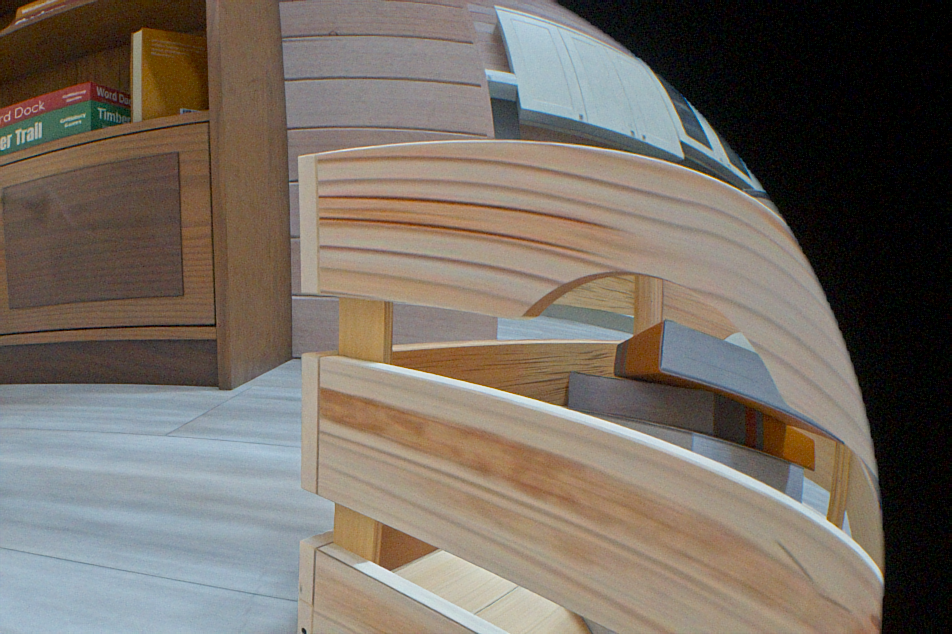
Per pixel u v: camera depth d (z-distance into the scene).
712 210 0.097
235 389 0.941
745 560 0.129
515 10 2.215
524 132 2.913
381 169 0.192
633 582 0.166
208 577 0.411
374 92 0.874
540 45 2.195
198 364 0.954
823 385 0.085
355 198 0.208
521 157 0.145
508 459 0.196
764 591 0.124
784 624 0.118
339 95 0.901
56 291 0.959
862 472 0.193
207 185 0.792
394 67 0.828
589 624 0.281
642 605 0.165
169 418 0.790
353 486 0.264
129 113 0.885
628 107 2.169
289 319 1.142
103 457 0.653
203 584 0.403
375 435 0.244
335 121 0.934
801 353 0.090
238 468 0.604
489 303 0.180
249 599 0.385
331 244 0.227
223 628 0.357
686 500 0.143
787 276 0.081
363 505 0.263
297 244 1.087
